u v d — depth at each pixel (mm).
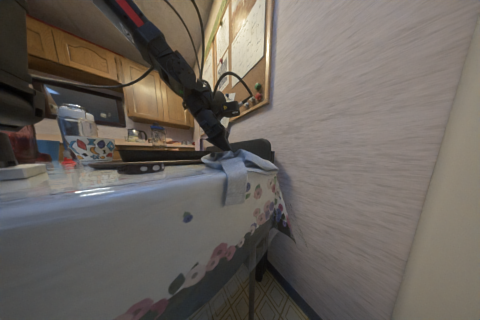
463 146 137
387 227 224
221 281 165
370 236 245
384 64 211
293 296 425
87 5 837
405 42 191
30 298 63
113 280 87
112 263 86
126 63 1110
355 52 241
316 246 342
